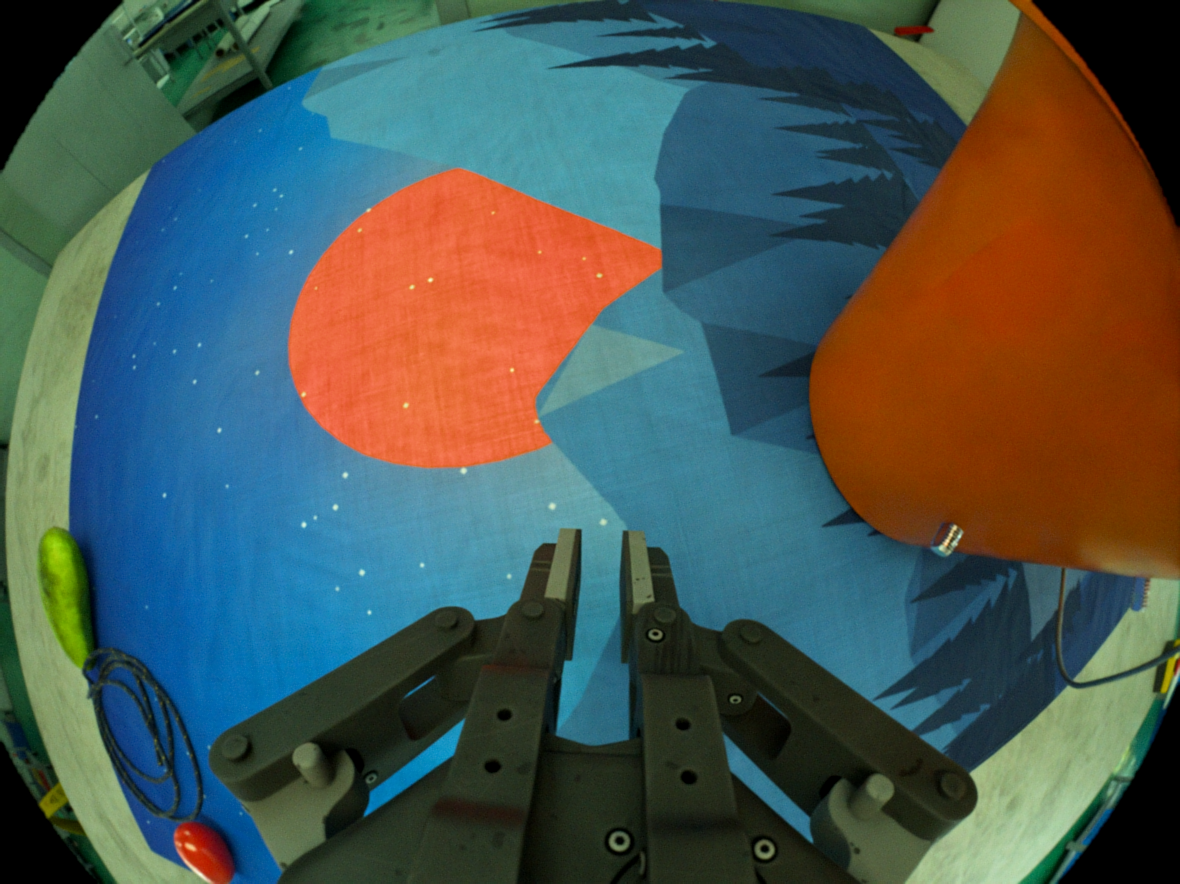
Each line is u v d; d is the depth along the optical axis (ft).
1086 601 0.670
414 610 0.755
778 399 0.822
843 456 0.688
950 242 0.333
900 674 0.690
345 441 0.830
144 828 0.584
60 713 0.656
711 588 0.750
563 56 1.109
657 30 1.154
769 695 0.212
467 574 0.768
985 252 0.278
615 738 0.695
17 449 0.899
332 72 1.183
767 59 1.110
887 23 1.664
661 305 0.873
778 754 0.214
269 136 1.104
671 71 1.077
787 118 1.021
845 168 0.971
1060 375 0.223
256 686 0.720
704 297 0.875
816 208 0.933
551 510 0.789
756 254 0.899
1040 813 0.516
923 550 0.743
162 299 0.960
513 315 0.877
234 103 5.315
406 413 0.838
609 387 0.836
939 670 0.683
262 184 1.035
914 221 0.430
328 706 0.186
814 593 0.738
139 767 0.646
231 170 1.076
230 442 0.841
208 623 0.750
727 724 0.248
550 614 0.278
